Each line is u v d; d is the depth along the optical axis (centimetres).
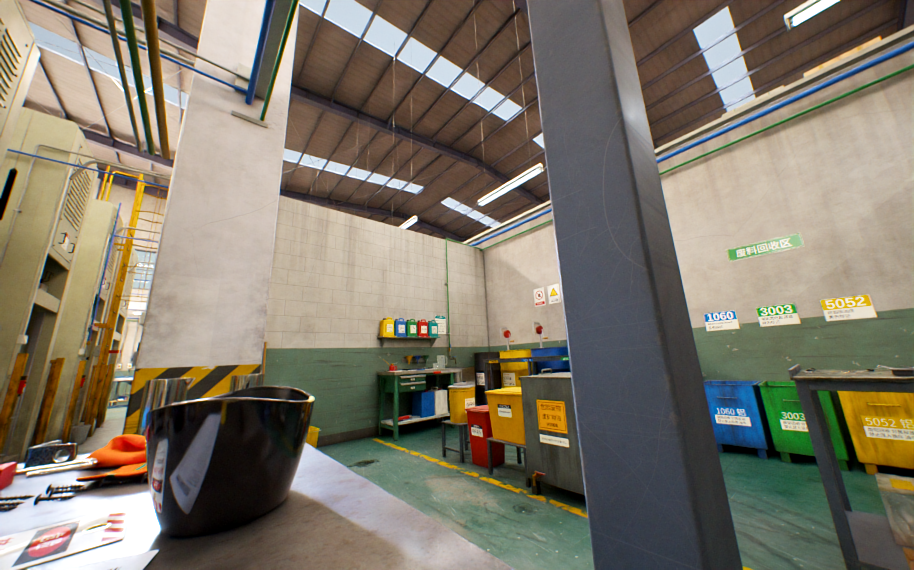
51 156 359.8
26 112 354.2
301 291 423.6
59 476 35.0
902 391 117.4
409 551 18.0
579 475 205.9
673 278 20.0
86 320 507.8
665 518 15.7
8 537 21.6
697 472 15.8
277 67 244.3
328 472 32.1
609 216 19.8
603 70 21.3
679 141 397.0
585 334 20.1
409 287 538.5
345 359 443.4
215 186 261.0
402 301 523.8
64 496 28.1
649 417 16.8
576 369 20.3
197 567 17.4
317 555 18.0
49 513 25.4
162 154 228.9
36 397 379.5
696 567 14.6
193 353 230.8
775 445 276.7
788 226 324.6
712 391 314.4
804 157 321.6
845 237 294.5
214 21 286.5
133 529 22.1
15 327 320.2
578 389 20.0
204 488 20.1
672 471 15.7
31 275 333.4
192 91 264.1
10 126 261.4
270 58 262.2
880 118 287.0
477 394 552.9
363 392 450.6
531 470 234.1
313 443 365.2
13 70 254.4
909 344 261.3
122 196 1427.8
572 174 22.2
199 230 248.0
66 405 478.9
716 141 381.0
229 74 285.7
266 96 270.7
